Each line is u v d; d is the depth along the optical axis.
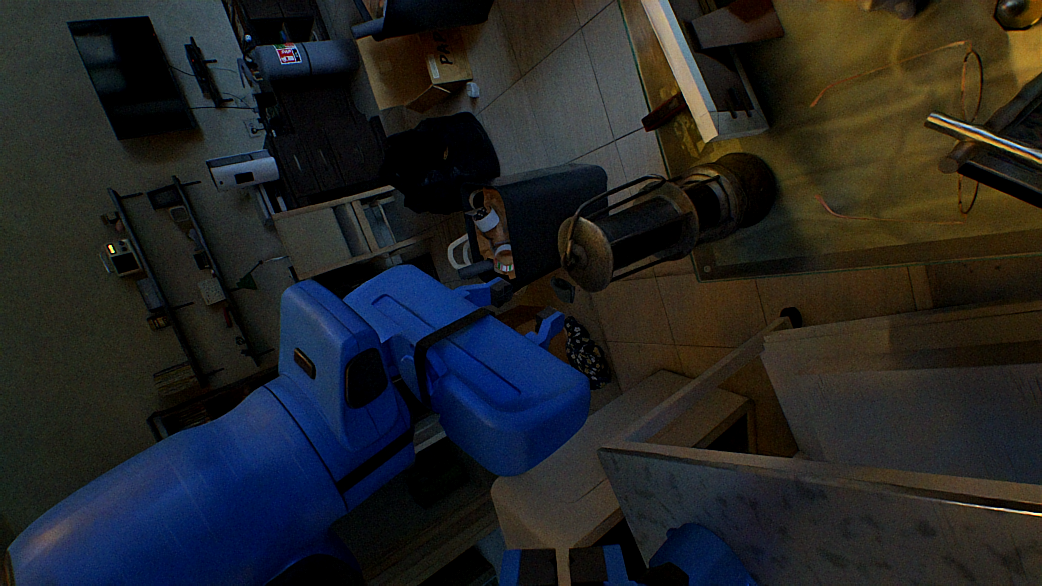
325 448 0.241
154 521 0.200
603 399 2.400
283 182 3.034
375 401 0.250
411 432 0.270
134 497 0.204
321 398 0.244
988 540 0.466
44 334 2.870
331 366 0.230
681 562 0.774
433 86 2.181
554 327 0.362
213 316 3.338
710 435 1.503
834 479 0.592
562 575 1.253
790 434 1.586
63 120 2.946
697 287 1.675
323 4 3.411
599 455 1.006
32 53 2.868
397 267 0.389
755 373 1.610
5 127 2.796
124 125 2.943
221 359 3.355
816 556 0.645
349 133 3.247
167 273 3.206
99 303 3.013
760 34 0.466
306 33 3.540
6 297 2.783
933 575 0.524
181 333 3.133
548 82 1.888
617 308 2.059
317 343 0.234
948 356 0.911
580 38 1.681
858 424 1.048
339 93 3.448
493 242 1.722
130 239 3.107
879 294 1.216
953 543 0.494
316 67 3.128
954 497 0.485
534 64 1.914
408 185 2.488
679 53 0.420
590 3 1.593
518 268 1.638
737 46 0.524
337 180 3.195
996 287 1.026
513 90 2.078
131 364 3.088
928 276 1.118
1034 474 0.823
